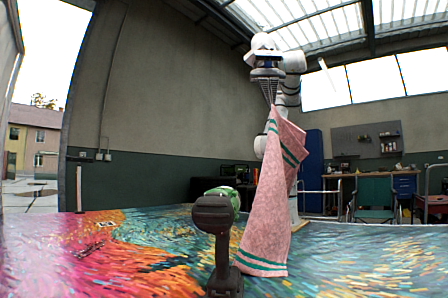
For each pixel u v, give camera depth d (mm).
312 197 4020
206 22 3302
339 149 4077
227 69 4002
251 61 632
